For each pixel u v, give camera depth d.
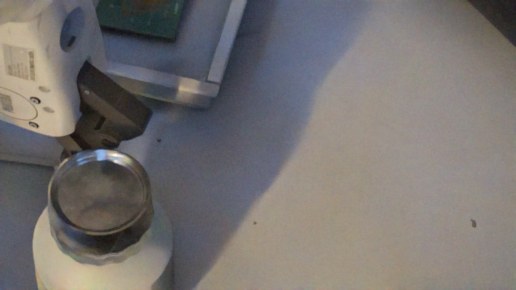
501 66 0.776
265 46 0.774
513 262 0.697
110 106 0.609
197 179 0.716
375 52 0.777
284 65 0.767
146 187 0.589
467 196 0.720
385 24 0.790
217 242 0.694
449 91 0.763
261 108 0.747
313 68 0.767
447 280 0.689
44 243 0.609
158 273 0.610
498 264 0.696
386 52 0.777
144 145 0.727
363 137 0.740
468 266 0.694
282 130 0.739
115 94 0.612
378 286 0.684
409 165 0.730
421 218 0.710
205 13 0.781
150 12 0.768
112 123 0.623
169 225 0.624
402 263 0.693
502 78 0.771
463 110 0.755
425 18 0.795
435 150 0.737
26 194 0.704
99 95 0.606
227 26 0.749
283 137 0.736
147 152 0.725
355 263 0.691
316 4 0.796
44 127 0.619
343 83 0.761
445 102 0.758
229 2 0.787
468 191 0.722
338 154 0.732
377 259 0.693
